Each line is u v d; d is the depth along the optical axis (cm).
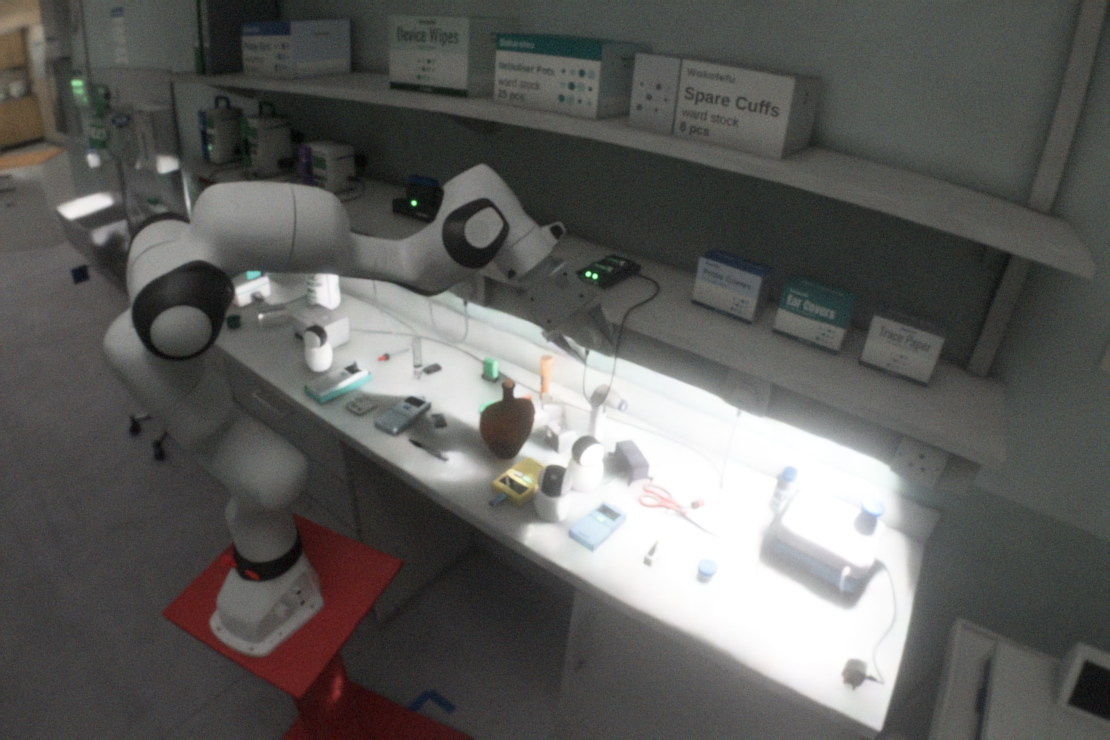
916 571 115.8
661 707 119.6
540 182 150.3
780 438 138.3
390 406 156.8
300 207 67.4
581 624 123.4
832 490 132.7
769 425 138.8
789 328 110.1
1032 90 82.5
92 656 166.8
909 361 98.6
